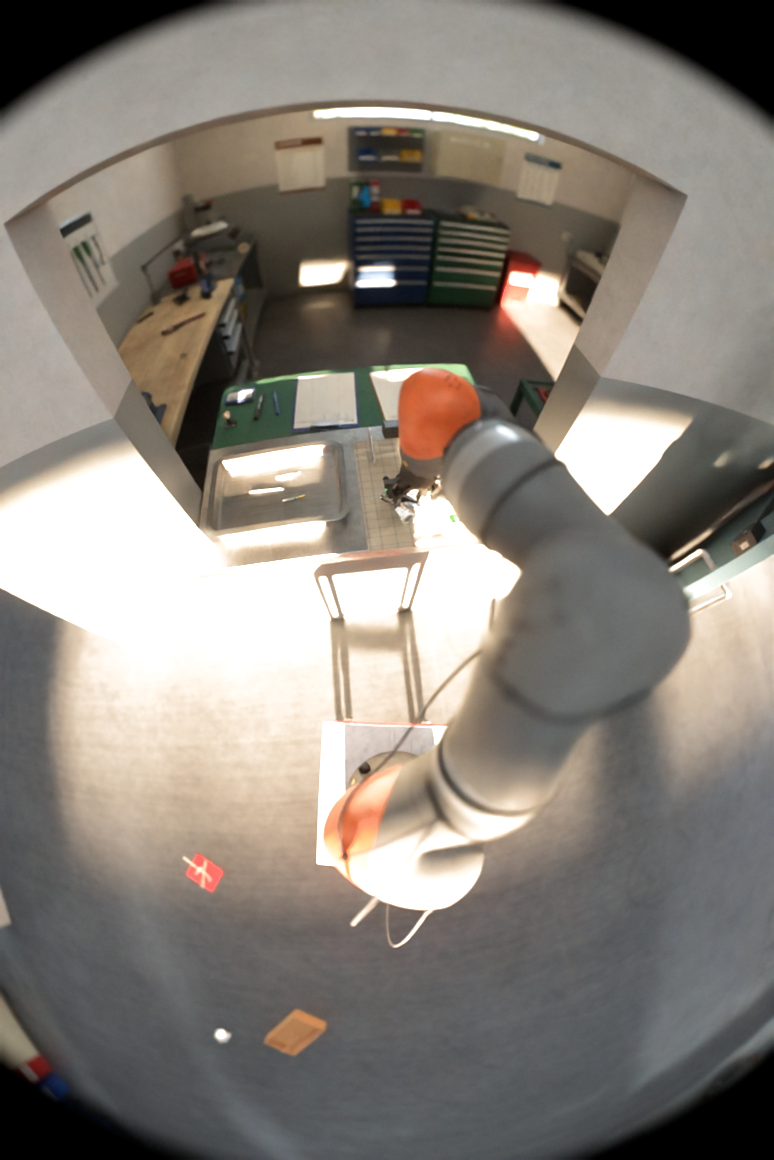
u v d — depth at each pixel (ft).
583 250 8.298
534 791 0.841
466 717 0.951
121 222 3.327
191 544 2.945
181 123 0.340
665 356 1.516
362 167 5.767
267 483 2.903
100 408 1.430
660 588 0.598
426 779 1.090
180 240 5.941
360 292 8.823
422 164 5.738
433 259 7.927
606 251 7.478
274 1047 2.424
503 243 7.270
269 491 2.871
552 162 5.093
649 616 0.587
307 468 2.967
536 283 10.036
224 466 2.919
